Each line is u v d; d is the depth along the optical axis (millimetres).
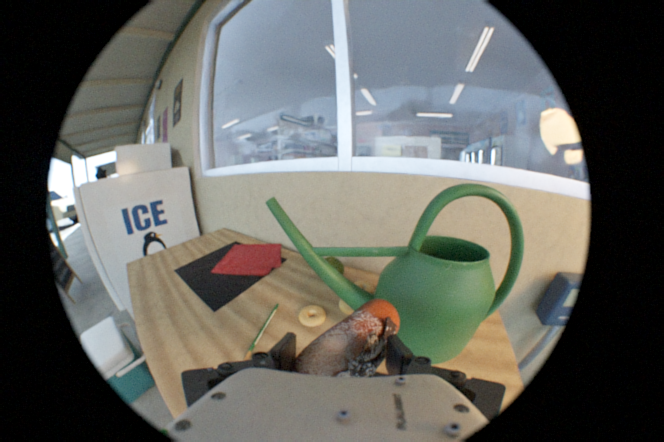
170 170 865
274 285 439
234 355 225
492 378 120
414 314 185
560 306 143
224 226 933
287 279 467
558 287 162
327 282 279
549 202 200
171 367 166
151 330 223
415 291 190
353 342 108
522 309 262
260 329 293
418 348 188
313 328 302
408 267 210
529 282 250
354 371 87
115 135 2736
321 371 88
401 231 439
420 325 181
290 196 608
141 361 405
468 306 152
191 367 180
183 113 995
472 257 219
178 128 1094
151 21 591
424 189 382
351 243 529
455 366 170
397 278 217
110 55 633
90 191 441
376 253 246
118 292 573
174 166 1293
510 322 285
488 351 169
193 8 648
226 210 874
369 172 453
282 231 674
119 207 603
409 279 201
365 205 476
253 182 696
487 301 151
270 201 283
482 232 320
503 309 300
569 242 168
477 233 328
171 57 1080
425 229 203
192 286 396
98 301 767
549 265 210
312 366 92
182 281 411
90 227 452
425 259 193
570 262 165
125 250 640
